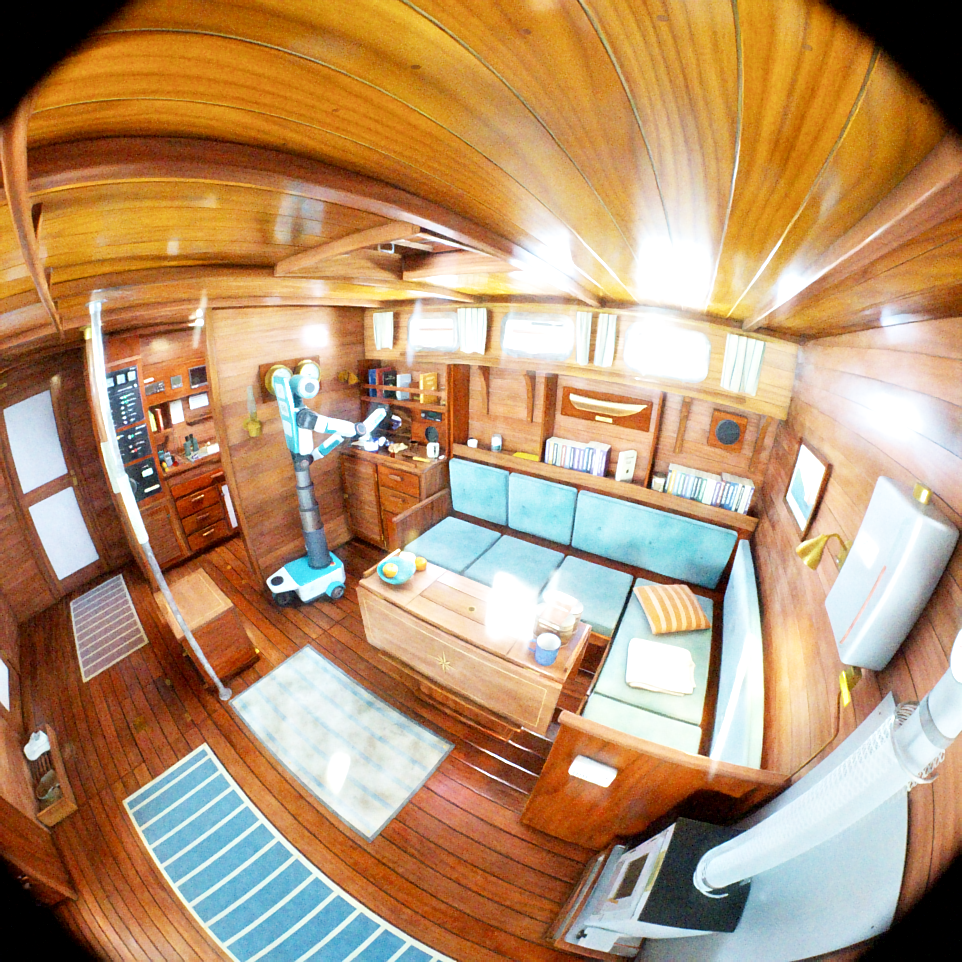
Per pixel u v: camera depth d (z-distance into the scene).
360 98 0.228
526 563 2.278
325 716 1.641
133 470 2.102
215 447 2.940
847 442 0.756
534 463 2.338
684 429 1.914
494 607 1.490
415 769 1.424
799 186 0.232
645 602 1.825
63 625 1.618
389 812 1.203
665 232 0.590
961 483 0.229
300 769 1.329
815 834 0.191
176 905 0.428
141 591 2.248
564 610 1.313
